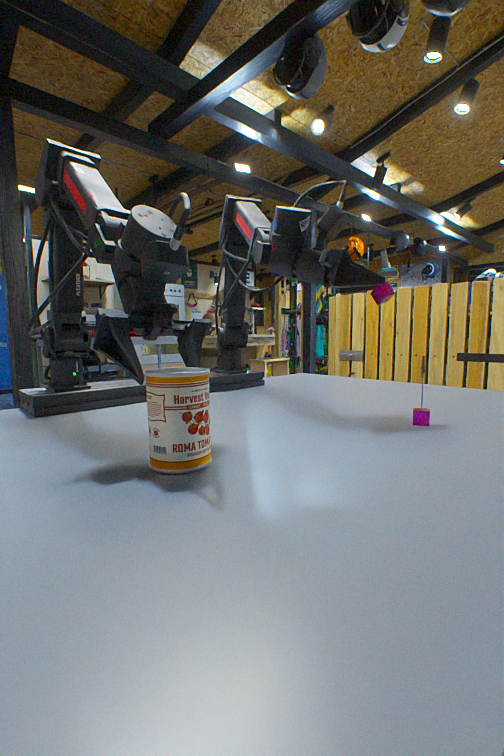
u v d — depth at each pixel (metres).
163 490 0.361
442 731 0.141
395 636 0.185
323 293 5.107
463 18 2.370
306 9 1.603
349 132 3.227
